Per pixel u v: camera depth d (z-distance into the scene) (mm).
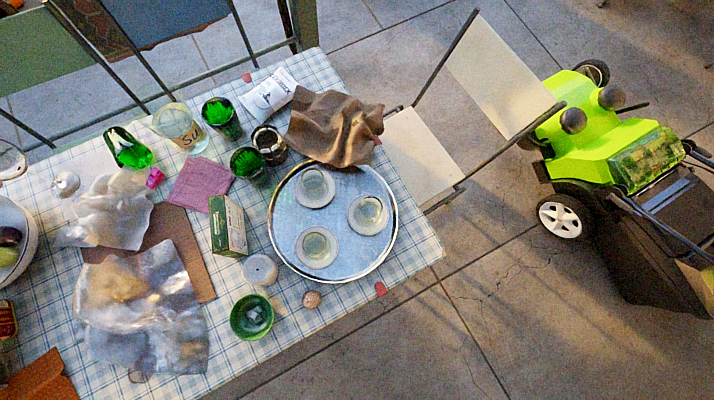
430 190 1086
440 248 736
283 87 803
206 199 750
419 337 1376
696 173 1625
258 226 739
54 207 740
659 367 1367
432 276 1450
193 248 718
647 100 1738
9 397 631
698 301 1109
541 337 1389
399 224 749
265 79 811
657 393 1339
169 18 952
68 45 890
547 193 1574
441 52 1792
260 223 741
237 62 1376
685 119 1710
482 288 1441
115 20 895
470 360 1356
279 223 740
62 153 777
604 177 1185
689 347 1393
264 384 1314
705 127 1704
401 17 1850
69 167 767
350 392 1312
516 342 1381
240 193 760
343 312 692
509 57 809
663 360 1375
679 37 1862
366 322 1390
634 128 1246
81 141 1105
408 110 1170
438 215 1529
